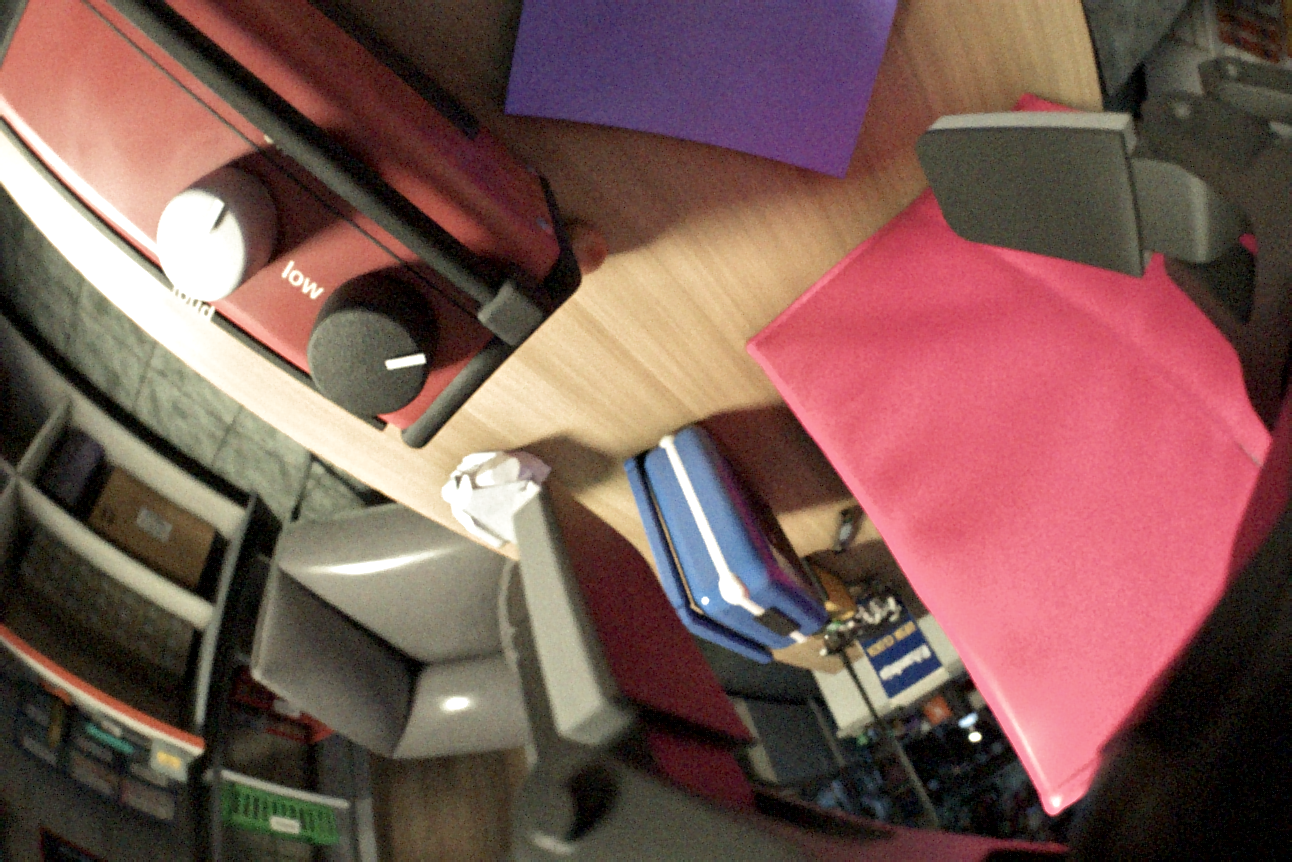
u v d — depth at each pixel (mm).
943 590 159
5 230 417
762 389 324
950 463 182
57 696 361
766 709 3641
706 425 330
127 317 800
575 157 206
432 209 99
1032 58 216
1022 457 160
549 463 312
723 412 327
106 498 816
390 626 1060
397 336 98
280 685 756
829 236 267
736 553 240
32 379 619
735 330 290
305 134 70
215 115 66
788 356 268
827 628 450
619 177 217
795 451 374
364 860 1023
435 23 151
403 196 88
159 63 51
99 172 56
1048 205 54
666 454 306
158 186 67
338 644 949
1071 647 116
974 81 222
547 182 195
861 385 227
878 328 237
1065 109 203
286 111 66
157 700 800
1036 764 103
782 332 281
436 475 292
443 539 1026
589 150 206
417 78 129
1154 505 115
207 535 1115
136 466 937
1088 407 148
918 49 205
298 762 1125
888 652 565
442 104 131
